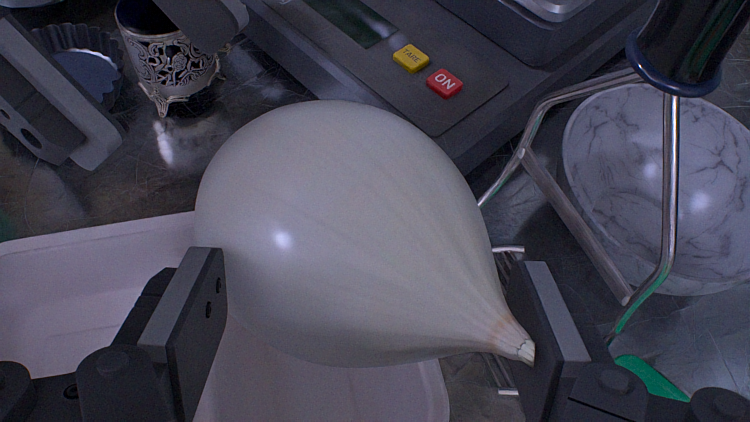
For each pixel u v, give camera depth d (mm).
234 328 307
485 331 117
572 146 343
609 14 395
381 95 346
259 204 130
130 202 347
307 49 367
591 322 120
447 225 126
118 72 377
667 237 188
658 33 154
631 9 413
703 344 323
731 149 340
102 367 91
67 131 131
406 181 129
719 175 347
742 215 331
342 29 374
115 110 385
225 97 398
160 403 87
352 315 125
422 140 143
